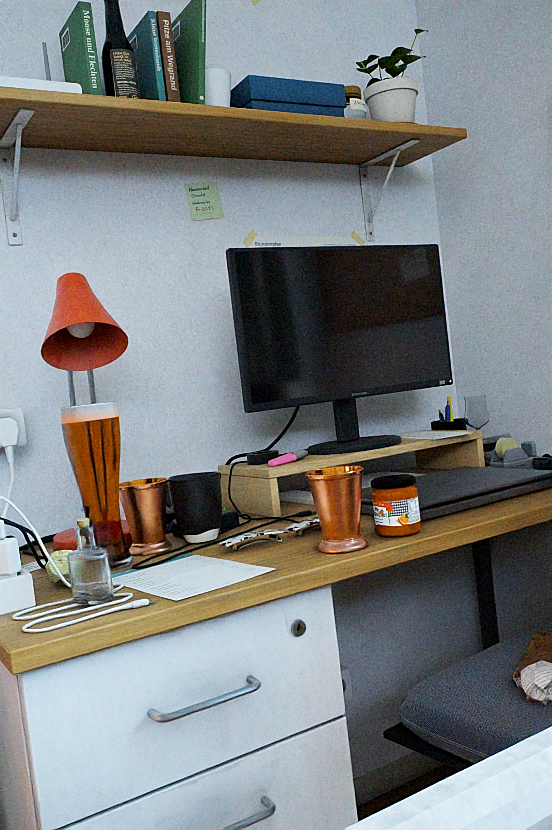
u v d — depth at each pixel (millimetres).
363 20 1803
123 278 1492
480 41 1730
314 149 1621
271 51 1673
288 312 1443
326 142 1581
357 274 1524
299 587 953
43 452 1407
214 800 910
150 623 852
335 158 1708
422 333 1604
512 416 1786
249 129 1443
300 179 1705
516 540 1823
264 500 1369
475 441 1606
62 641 803
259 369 1411
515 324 1745
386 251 1561
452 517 1176
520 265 1712
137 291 1506
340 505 1026
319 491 1031
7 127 1289
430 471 1692
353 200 1779
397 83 1635
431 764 1858
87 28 1321
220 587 925
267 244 1658
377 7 1826
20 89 1183
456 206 1853
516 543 1824
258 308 1412
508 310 1757
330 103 1531
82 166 1454
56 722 818
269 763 949
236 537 1125
